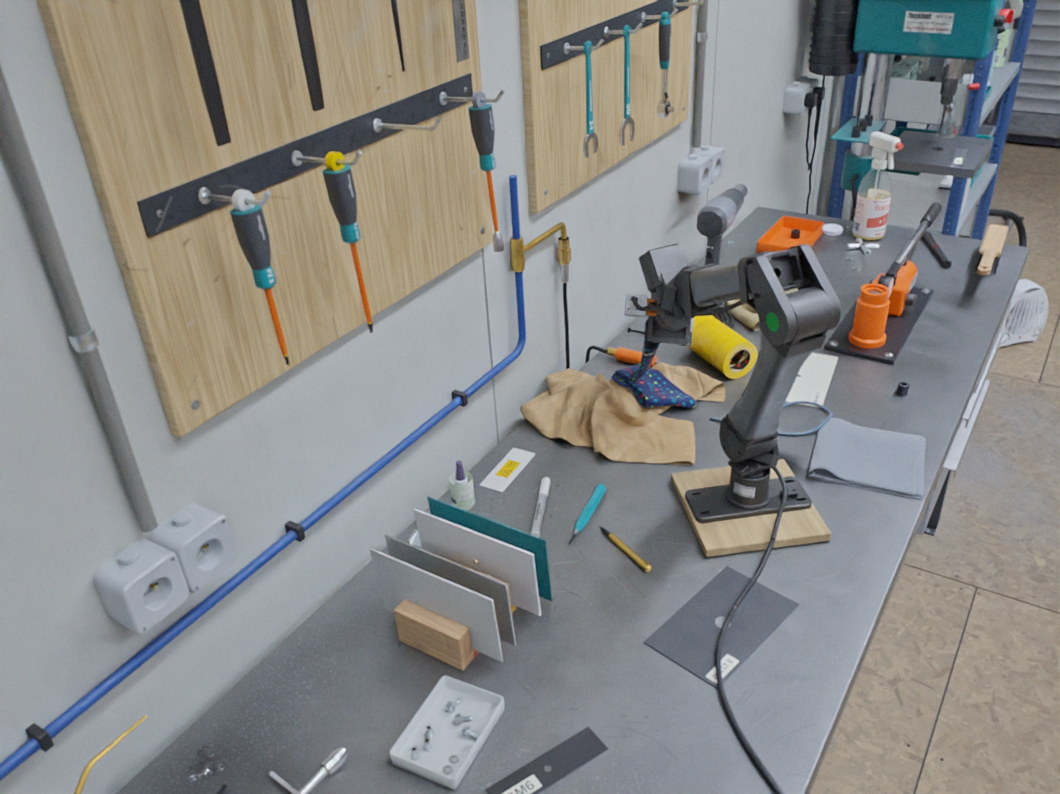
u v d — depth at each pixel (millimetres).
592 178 1781
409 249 1353
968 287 2102
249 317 1120
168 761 1125
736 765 1080
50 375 936
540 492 1517
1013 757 2063
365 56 1177
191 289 1036
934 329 1944
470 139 1413
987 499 2824
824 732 1112
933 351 1867
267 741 1143
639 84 1850
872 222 2322
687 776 1071
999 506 2793
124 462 1015
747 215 2686
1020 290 3470
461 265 1508
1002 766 2045
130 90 913
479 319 1596
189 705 1225
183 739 1152
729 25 2215
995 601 2465
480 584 1196
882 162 2265
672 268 1490
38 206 858
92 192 925
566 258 1753
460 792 1068
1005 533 2690
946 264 2188
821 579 1333
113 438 997
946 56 2449
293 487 1293
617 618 1288
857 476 1520
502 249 1397
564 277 1780
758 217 2529
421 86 1284
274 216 1114
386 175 1269
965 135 2937
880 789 2013
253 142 1059
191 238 1019
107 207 929
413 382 1476
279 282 1148
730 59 2275
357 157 1056
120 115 910
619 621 1283
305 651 1266
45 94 860
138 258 968
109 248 956
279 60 1061
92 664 1072
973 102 2918
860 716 2176
